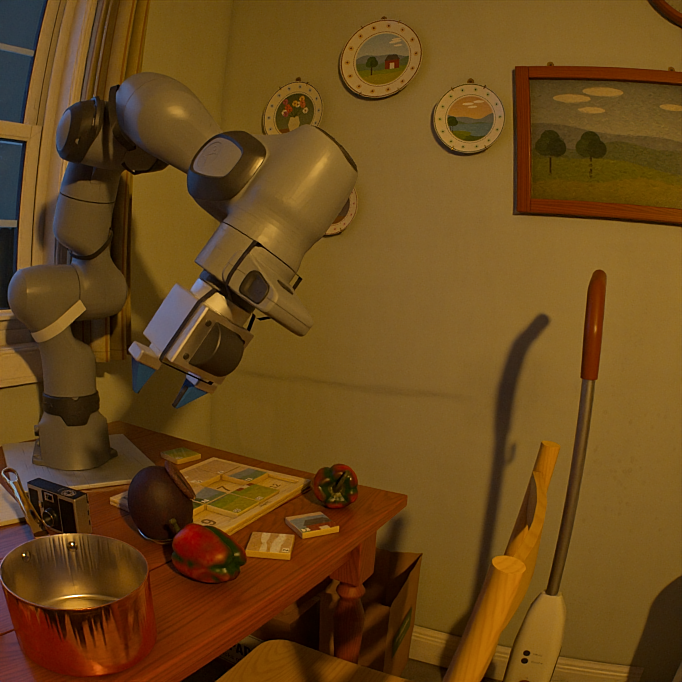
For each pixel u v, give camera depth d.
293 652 0.919
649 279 1.132
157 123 0.670
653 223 1.114
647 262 1.131
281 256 0.505
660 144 1.075
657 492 1.144
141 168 0.869
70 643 0.411
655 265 1.122
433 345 1.420
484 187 1.317
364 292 1.506
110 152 0.797
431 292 1.411
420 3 1.342
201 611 0.580
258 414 1.718
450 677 0.401
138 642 0.461
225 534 0.665
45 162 1.243
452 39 1.311
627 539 1.184
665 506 1.133
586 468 1.237
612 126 1.130
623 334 1.175
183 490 0.724
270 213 0.499
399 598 1.243
